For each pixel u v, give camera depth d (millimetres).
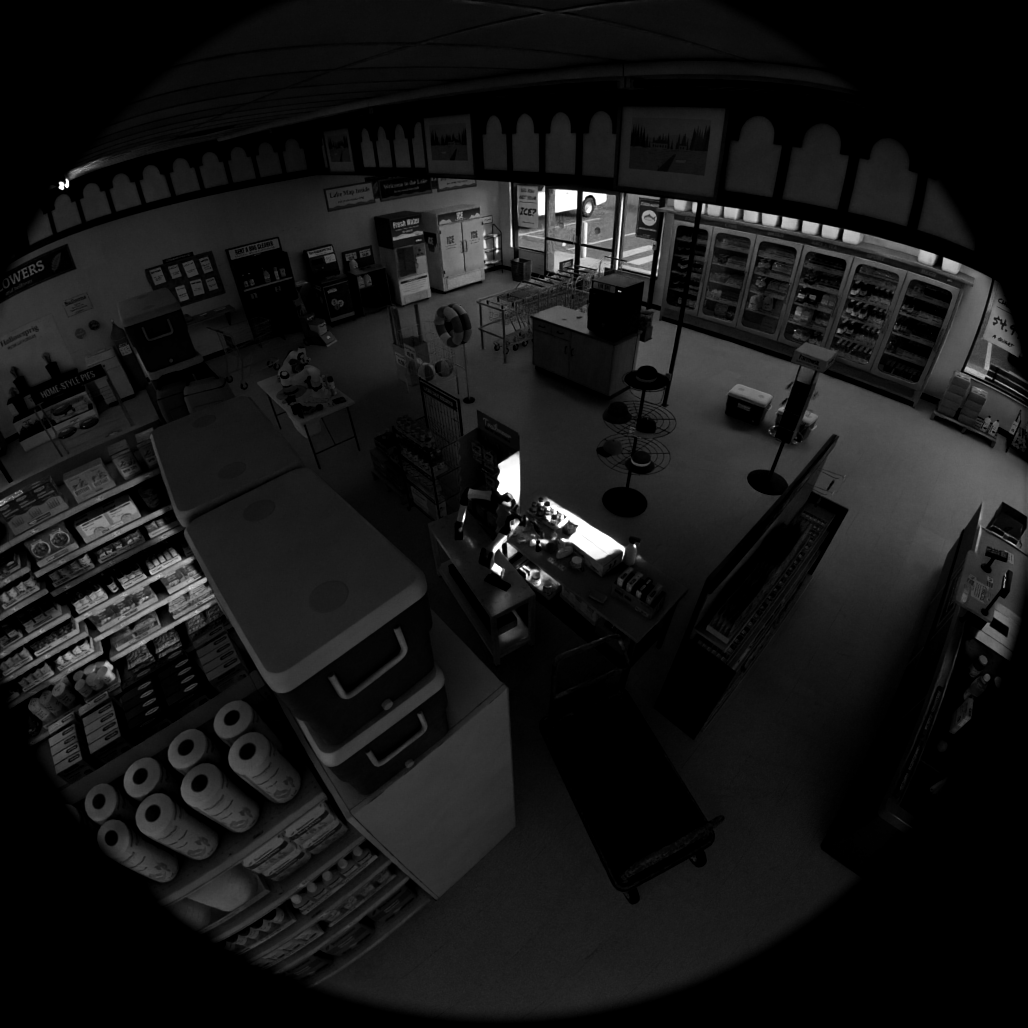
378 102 3299
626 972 2121
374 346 8720
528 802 2895
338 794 1320
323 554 1050
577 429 6243
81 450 3020
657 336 8566
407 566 1013
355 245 9653
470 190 10811
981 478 5115
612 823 2533
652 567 3403
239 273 8375
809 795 2768
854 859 2220
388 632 980
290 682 832
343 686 956
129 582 3278
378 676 996
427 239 10454
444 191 10389
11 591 2672
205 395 2893
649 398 6804
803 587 3898
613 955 2203
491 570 3249
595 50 1632
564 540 3618
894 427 6037
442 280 10748
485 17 1055
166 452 1410
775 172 3244
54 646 3031
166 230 7235
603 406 6678
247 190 7792
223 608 956
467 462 4170
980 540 3249
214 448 1412
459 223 10260
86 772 1453
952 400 5884
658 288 9402
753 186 3417
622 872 2329
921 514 4706
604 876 2538
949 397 5902
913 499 4898
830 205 3074
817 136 2895
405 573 999
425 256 10167
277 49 1113
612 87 2050
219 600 971
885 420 6179
